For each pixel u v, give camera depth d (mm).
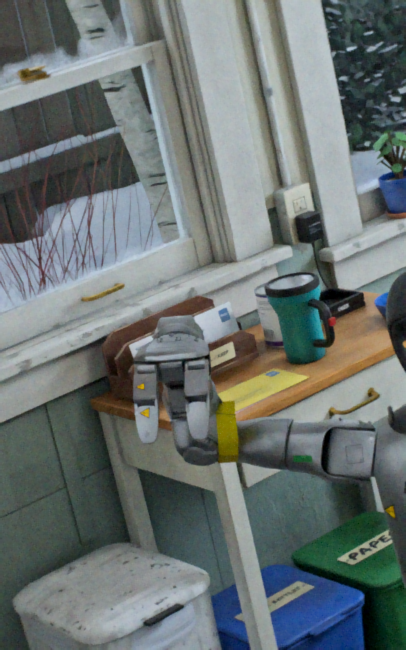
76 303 3307
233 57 3395
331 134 3574
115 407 3219
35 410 3236
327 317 3158
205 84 3361
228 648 3356
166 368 1951
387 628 3421
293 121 3534
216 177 3417
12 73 3225
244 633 3293
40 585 3165
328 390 3161
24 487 3241
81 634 2980
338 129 3585
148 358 1950
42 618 3074
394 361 3254
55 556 3303
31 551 3268
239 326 3332
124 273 3366
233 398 3119
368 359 3197
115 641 2975
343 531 3634
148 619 2998
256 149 3484
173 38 3340
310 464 2162
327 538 3617
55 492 3286
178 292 3349
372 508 3749
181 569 3114
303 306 3181
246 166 3448
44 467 3263
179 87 3375
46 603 3098
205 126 3385
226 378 3239
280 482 3631
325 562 3512
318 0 3583
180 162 3416
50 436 3263
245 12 3425
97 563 3203
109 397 3272
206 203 3443
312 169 3561
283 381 3150
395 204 3705
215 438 2176
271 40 3474
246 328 3524
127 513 3354
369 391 3220
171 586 3061
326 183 3582
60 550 3309
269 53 3474
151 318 3292
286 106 3518
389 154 3676
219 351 3263
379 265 3706
